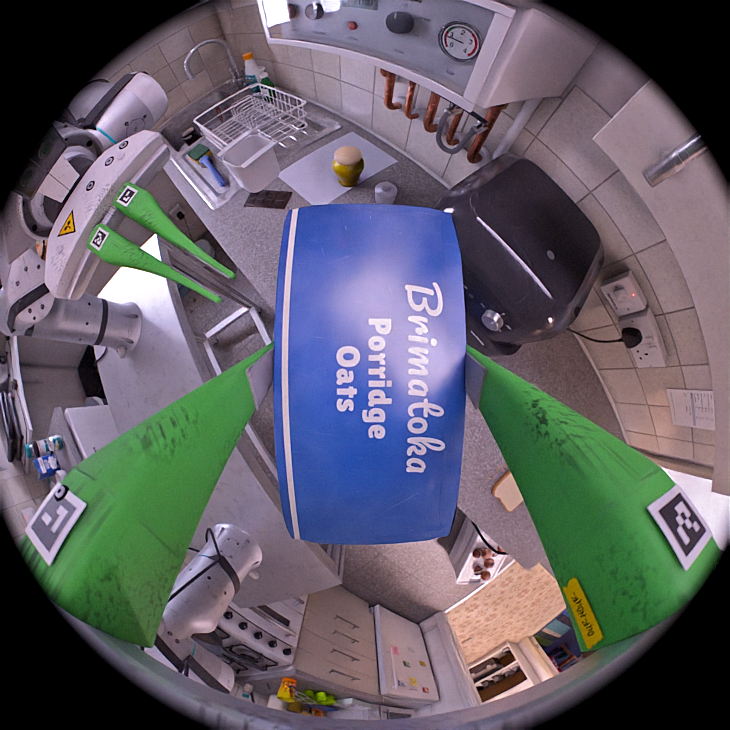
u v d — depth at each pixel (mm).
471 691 521
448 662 850
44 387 681
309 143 565
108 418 785
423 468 84
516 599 1410
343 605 1146
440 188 576
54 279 64
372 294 84
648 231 216
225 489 489
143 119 112
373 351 84
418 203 570
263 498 493
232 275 130
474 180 259
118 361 486
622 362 458
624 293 325
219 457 52
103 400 1025
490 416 66
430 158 531
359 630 996
